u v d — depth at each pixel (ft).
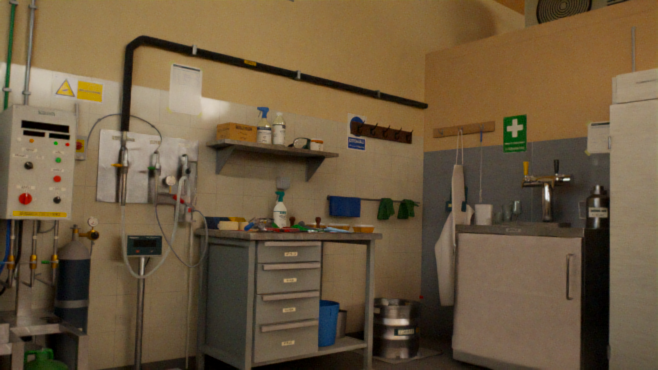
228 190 11.598
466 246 11.994
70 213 8.168
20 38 9.091
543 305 10.551
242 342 9.599
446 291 14.312
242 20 11.931
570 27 12.577
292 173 12.698
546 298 10.514
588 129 12.118
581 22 12.382
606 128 11.816
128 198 10.176
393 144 14.932
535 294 10.692
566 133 12.509
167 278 10.667
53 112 8.042
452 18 16.812
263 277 9.715
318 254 10.539
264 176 12.196
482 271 11.645
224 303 10.423
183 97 10.983
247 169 11.916
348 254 13.757
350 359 12.367
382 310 12.534
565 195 12.439
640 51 11.367
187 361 10.760
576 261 10.113
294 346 10.111
